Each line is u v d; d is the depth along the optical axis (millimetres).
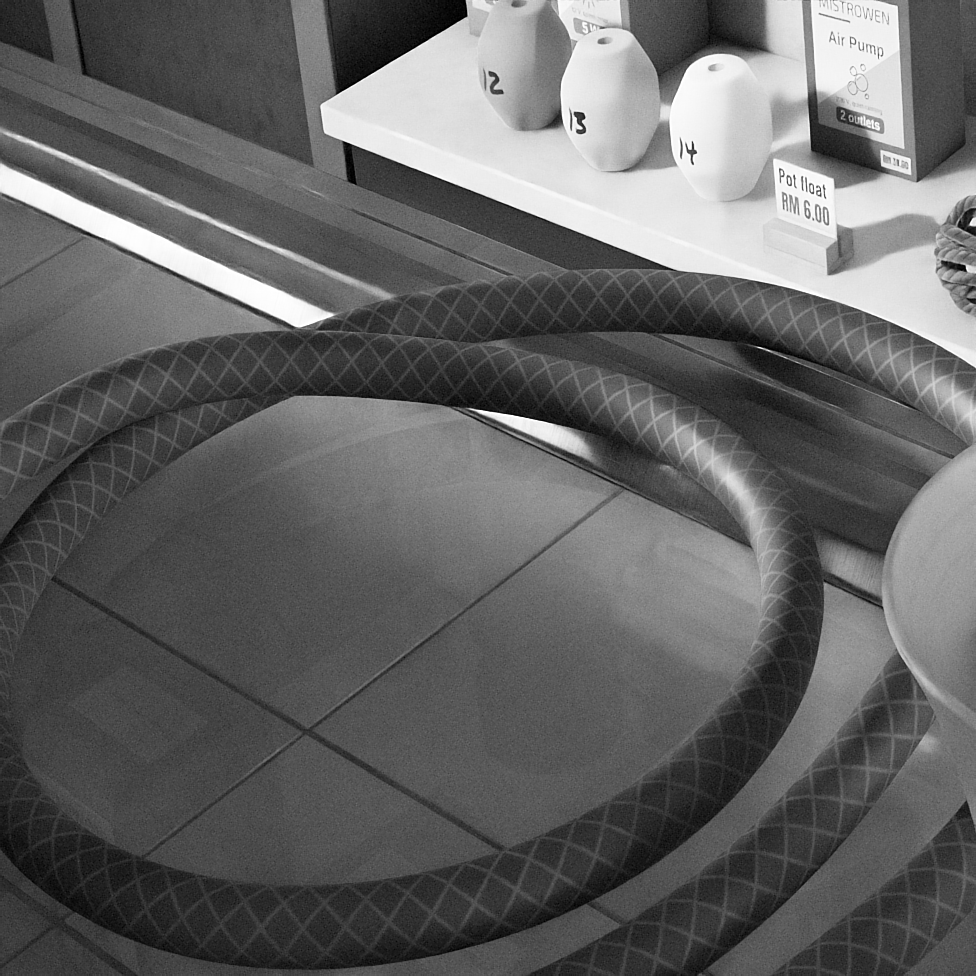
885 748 596
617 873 599
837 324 746
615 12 2543
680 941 571
